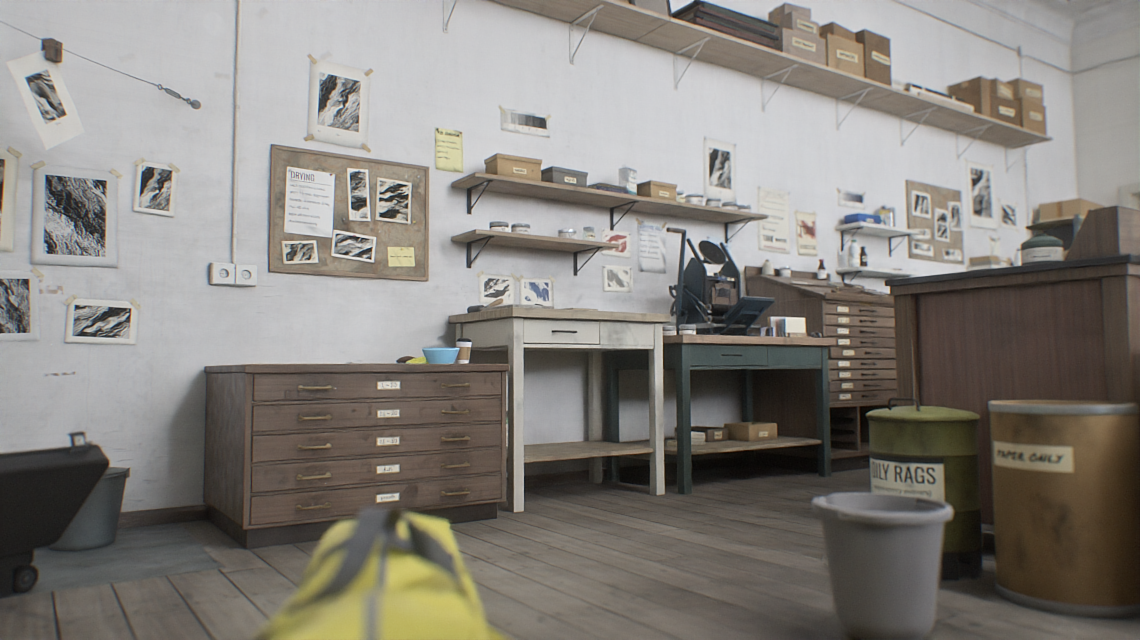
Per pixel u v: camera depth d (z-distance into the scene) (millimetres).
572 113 4443
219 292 3370
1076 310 2362
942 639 1778
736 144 5151
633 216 4642
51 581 2319
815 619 1925
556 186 4039
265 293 3473
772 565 2456
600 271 4486
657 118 4789
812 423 4636
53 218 3053
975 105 6324
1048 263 2380
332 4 3717
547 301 4274
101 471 2155
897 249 6051
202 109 3375
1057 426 1979
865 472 4633
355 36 3770
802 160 5502
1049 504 1981
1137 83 7328
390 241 3791
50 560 2579
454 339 3961
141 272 3212
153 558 2598
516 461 3422
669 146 4829
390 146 3834
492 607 2039
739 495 3820
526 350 4034
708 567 2436
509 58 4236
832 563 1777
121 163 3195
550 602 2081
